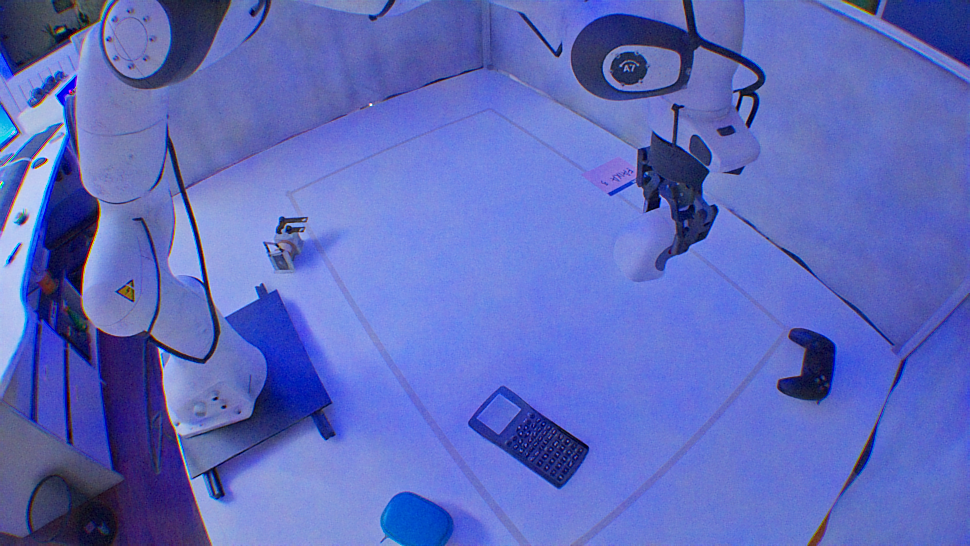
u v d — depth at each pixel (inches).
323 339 31.03
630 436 25.57
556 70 50.88
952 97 16.98
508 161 44.98
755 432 24.75
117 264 14.80
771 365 28.04
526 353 30.02
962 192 18.71
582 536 21.54
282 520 21.98
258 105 45.43
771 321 30.65
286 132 50.31
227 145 45.83
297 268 35.81
